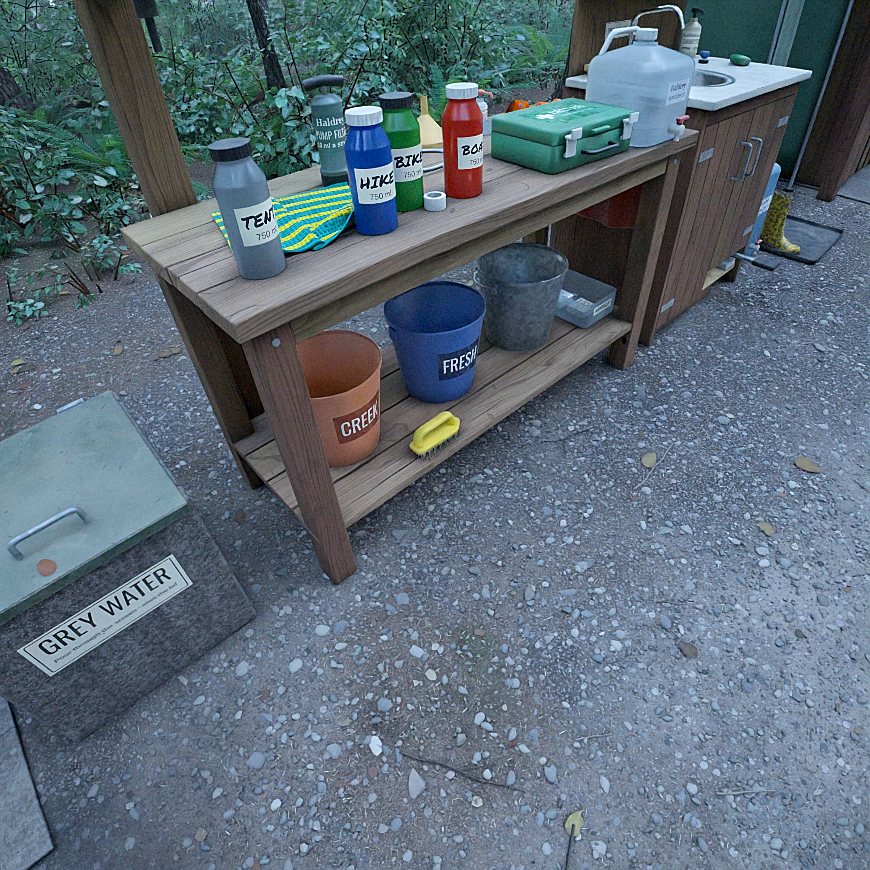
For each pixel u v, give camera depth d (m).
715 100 1.447
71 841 0.958
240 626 1.271
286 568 1.396
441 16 5.320
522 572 1.363
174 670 1.186
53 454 1.078
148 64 0.977
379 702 1.143
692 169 1.588
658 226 1.582
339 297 0.885
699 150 1.557
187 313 1.193
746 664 1.160
